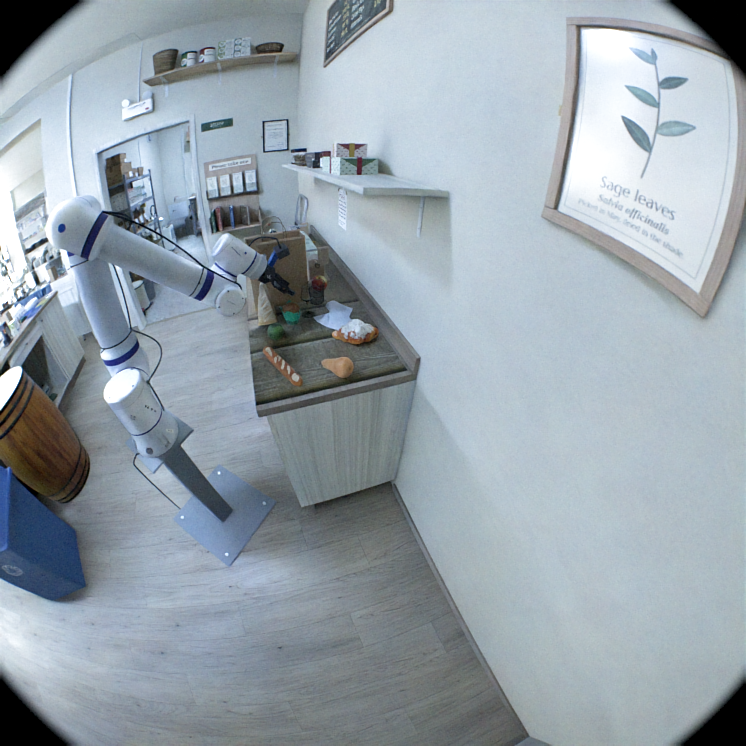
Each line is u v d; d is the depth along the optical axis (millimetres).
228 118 1714
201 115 1583
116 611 823
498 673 763
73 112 789
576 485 455
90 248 446
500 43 266
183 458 1015
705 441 210
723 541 150
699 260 178
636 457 327
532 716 495
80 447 1374
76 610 693
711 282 167
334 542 1380
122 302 2391
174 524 1318
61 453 1118
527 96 304
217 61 1131
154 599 965
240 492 1525
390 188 563
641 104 142
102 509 1253
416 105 581
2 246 2461
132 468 1522
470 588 936
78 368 2106
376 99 744
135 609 881
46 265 3507
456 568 1031
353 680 846
